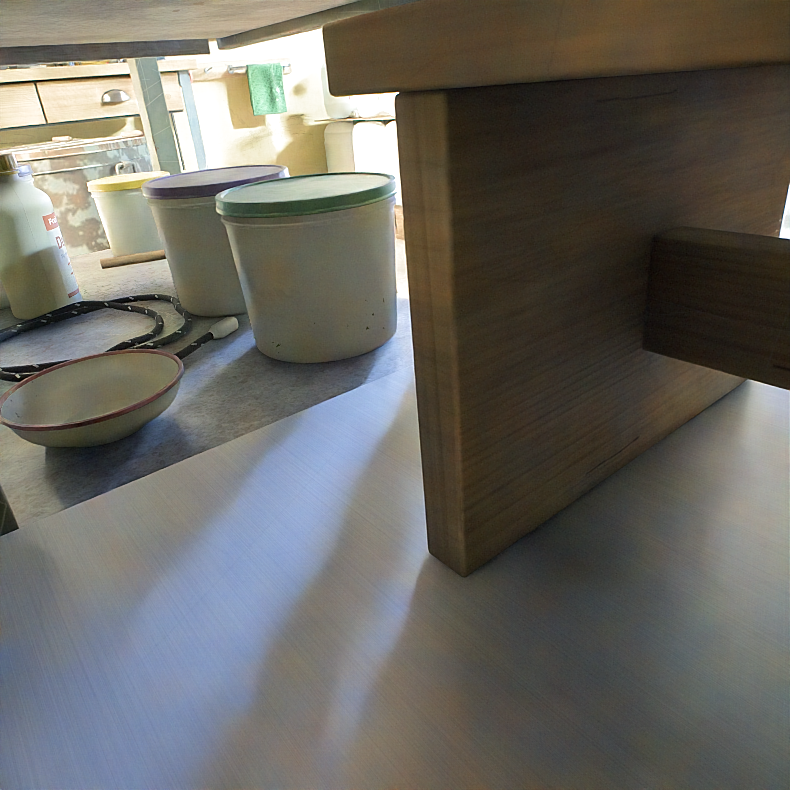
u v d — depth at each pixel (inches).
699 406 12.81
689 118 9.28
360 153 117.57
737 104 10.05
